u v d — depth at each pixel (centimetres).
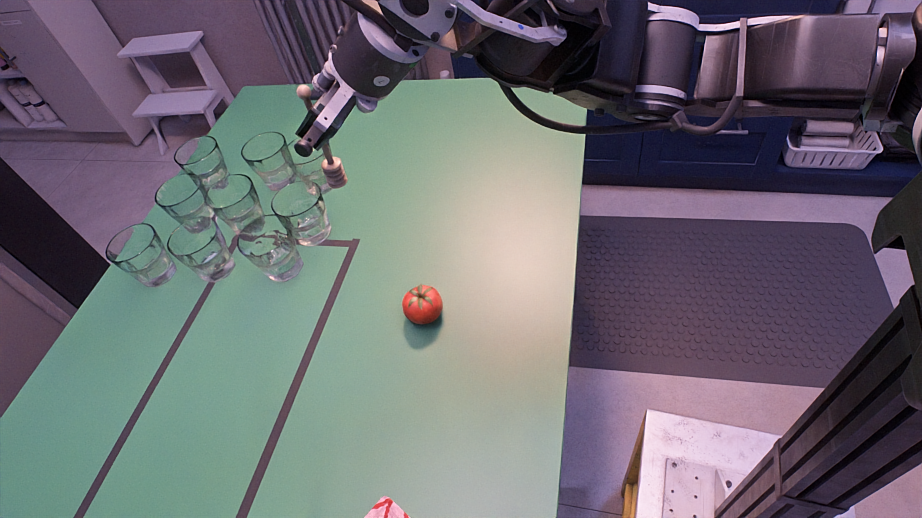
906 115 36.0
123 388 77.1
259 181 103.4
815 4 126.8
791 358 141.3
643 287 163.3
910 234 31.1
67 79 236.0
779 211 174.3
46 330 108.3
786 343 144.2
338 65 38.5
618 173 182.6
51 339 109.5
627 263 170.0
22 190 136.0
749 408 135.5
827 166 166.2
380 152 103.0
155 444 70.4
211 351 78.9
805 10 129.0
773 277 158.0
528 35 32.5
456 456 63.1
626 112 44.0
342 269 85.1
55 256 146.2
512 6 35.0
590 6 34.7
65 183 254.8
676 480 83.8
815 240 163.9
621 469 131.4
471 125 103.8
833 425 43.7
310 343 76.9
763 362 141.9
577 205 85.8
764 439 86.4
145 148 262.6
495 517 58.1
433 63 221.9
